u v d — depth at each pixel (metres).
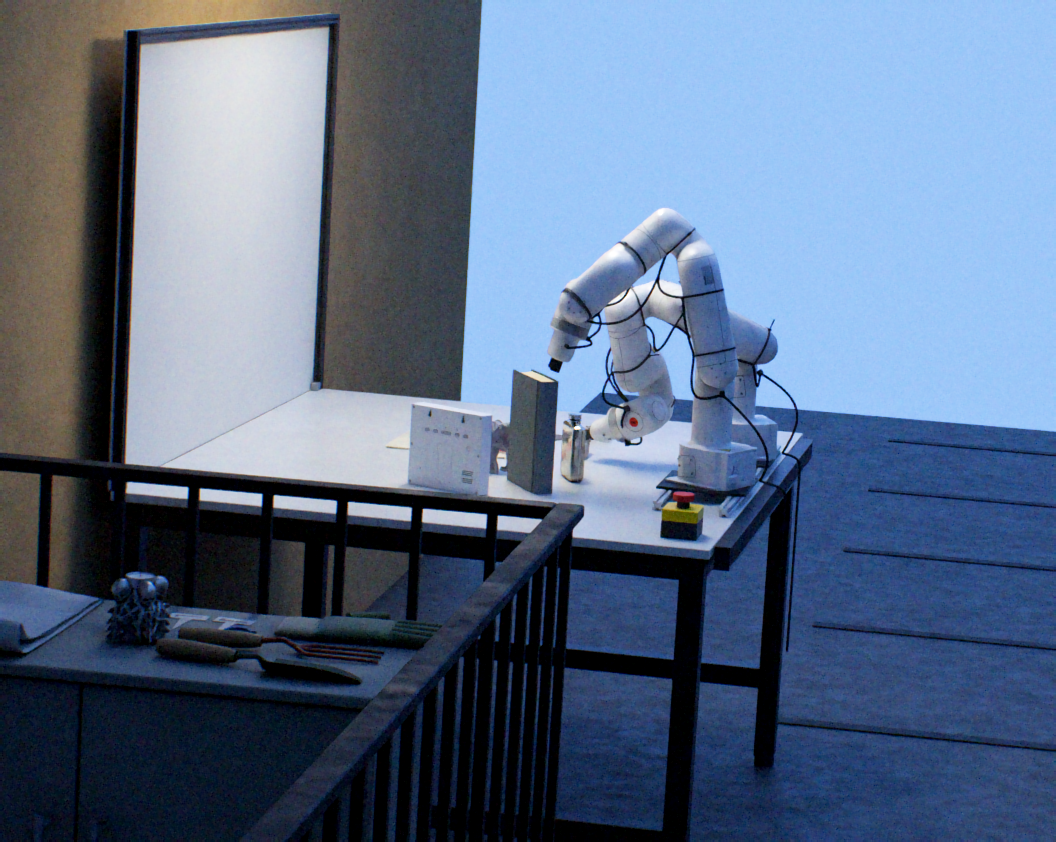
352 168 7.369
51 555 5.380
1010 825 6.388
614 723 6.971
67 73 5.255
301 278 6.627
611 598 8.221
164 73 5.625
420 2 7.969
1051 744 7.031
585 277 5.717
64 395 5.377
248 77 6.130
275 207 6.390
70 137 5.297
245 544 6.671
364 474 5.842
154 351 5.703
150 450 5.730
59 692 3.920
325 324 6.777
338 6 7.104
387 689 3.189
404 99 7.873
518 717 3.918
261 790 3.903
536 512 4.206
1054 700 7.450
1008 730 7.142
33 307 5.179
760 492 5.943
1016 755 6.931
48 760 3.935
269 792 3.902
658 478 6.002
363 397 6.722
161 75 5.610
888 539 9.254
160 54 5.595
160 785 3.920
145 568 5.595
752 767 6.688
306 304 6.683
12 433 5.127
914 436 11.144
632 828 5.463
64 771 3.934
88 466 4.281
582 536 5.405
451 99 8.460
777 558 6.629
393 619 7.823
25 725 3.932
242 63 6.083
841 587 8.546
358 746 2.972
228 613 4.250
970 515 9.718
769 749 6.689
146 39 5.455
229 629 4.156
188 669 3.937
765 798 6.461
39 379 5.239
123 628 4.049
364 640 4.117
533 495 5.747
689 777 5.434
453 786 6.398
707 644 7.779
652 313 6.022
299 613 7.209
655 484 5.937
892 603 8.389
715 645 7.774
